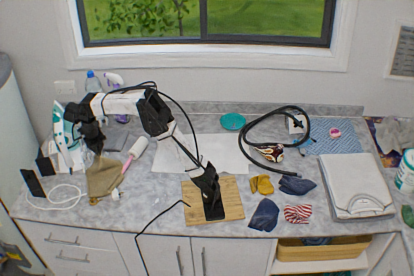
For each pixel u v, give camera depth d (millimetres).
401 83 1541
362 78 1546
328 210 1243
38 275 1856
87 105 1100
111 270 1470
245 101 1672
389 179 1343
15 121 1387
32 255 1726
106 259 1404
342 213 1173
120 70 1591
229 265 1363
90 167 1398
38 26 1439
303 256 1407
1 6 1360
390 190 1303
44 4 1368
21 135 1442
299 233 1176
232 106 1668
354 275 1562
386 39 1403
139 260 1381
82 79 1628
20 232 1542
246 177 1384
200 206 1266
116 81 1511
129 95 1082
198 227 1207
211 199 1247
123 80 1626
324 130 1589
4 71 1274
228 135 1574
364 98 1616
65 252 1406
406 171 1220
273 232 1183
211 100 1679
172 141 1118
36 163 1331
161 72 1591
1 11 1377
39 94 1693
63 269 1528
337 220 1182
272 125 1626
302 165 1426
